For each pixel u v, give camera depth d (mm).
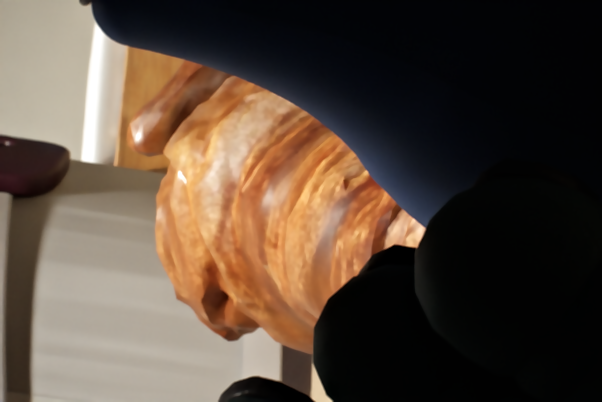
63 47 906
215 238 237
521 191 82
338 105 113
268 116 233
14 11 917
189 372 353
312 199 207
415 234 190
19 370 350
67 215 377
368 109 111
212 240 238
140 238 374
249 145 233
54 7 927
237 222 233
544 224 80
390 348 94
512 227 80
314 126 223
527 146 103
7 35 902
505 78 101
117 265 366
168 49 113
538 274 79
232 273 239
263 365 354
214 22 109
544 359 80
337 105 113
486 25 101
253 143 232
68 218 376
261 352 355
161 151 248
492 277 80
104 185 398
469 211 82
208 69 246
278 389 108
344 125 115
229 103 242
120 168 431
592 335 78
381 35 106
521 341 80
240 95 241
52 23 918
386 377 94
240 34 109
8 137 404
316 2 107
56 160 390
